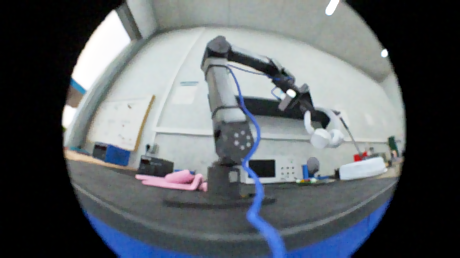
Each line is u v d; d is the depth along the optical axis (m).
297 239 0.069
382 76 1.775
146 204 0.102
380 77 1.846
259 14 1.462
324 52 1.771
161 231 0.066
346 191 0.149
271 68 0.389
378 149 0.923
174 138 0.816
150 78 1.057
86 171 0.128
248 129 0.219
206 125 0.875
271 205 0.157
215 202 0.143
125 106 0.849
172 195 0.146
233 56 0.327
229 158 0.168
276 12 1.375
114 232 0.070
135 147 0.724
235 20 1.614
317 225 0.074
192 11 1.385
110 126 0.754
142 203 0.101
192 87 1.013
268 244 0.068
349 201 0.097
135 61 1.211
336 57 1.812
